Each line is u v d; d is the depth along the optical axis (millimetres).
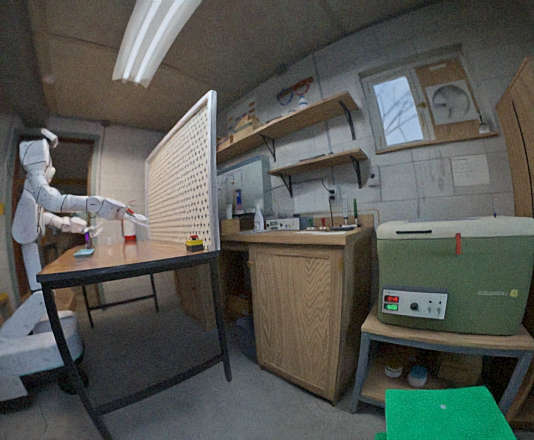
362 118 1018
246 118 1479
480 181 608
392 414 301
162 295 2248
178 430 547
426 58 726
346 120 1091
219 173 1878
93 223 1686
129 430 483
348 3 727
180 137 1238
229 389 846
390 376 637
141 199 2131
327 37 1038
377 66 897
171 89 1526
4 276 922
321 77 1172
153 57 879
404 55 766
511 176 490
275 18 892
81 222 1100
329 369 679
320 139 1232
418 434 220
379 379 645
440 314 425
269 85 1517
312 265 748
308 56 1221
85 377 639
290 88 1344
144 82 1073
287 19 899
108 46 837
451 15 496
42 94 921
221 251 1660
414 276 525
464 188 671
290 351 833
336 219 1173
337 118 1132
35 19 379
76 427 390
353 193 1103
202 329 1523
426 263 498
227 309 1603
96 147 1691
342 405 668
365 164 1038
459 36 514
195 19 837
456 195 702
